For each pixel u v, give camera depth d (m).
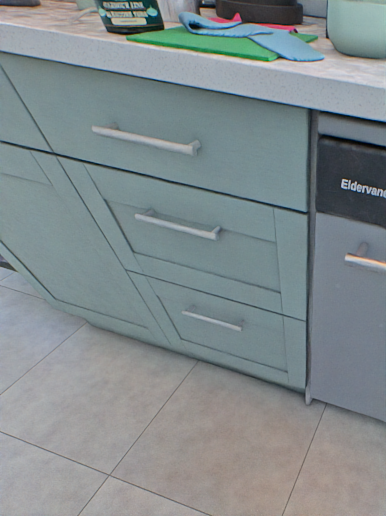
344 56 0.412
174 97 0.417
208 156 0.468
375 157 0.392
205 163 0.478
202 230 0.556
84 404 1.066
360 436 1.065
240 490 0.931
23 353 1.176
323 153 0.407
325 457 1.011
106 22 0.387
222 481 0.943
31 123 0.522
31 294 1.368
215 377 1.170
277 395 1.141
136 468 0.949
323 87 0.340
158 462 0.964
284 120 0.396
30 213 0.729
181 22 0.432
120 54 0.379
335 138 0.400
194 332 0.935
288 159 0.433
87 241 0.744
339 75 0.340
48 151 0.560
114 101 0.447
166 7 0.475
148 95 0.425
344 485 0.961
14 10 0.452
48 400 1.065
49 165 0.584
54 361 1.164
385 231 0.471
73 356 1.183
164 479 0.935
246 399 1.122
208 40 0.393
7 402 1.050
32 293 1.373
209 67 0.360
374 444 1.051
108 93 0.441
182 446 1.000
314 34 0.516
